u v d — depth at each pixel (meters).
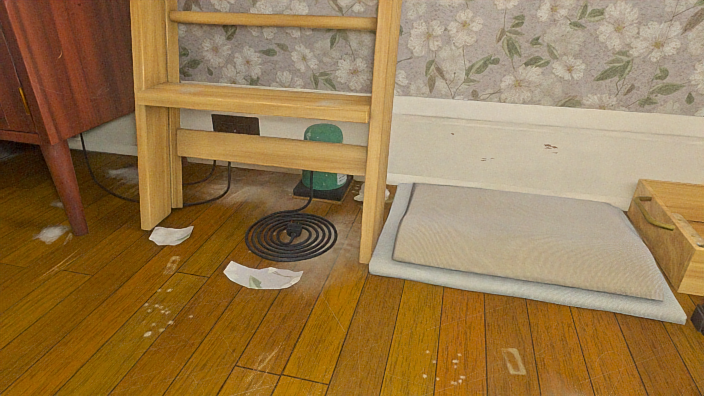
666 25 0.729
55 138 0.672
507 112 0.840
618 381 0.495
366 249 0.672
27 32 0.609
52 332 0.555
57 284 0.640
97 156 1.074
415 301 0.613
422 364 0.515
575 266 0.618
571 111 0.816
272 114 0.643
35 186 0.925
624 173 0.833
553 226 0.701
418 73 0.861
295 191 0.875
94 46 0.722
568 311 0.597
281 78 0.934
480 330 0.564
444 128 0.878
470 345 0.541
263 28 0.895
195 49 0.952
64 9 0.661
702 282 0.618
